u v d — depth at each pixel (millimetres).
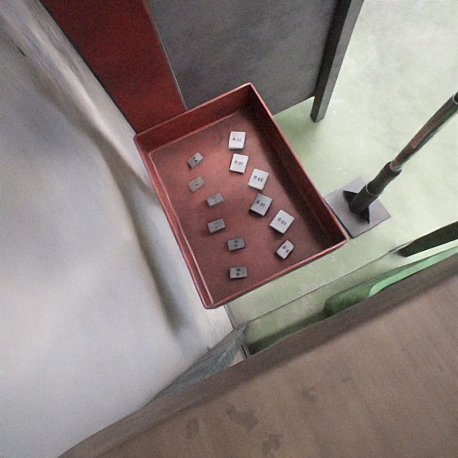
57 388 121
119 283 226
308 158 1001
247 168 346
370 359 57
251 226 325
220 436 56
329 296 863
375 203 922
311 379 57
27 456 103
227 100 345
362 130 1010
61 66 350
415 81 1044
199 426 57
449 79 1031
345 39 719
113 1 207
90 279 187
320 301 862
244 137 353
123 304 216
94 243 217
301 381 58
